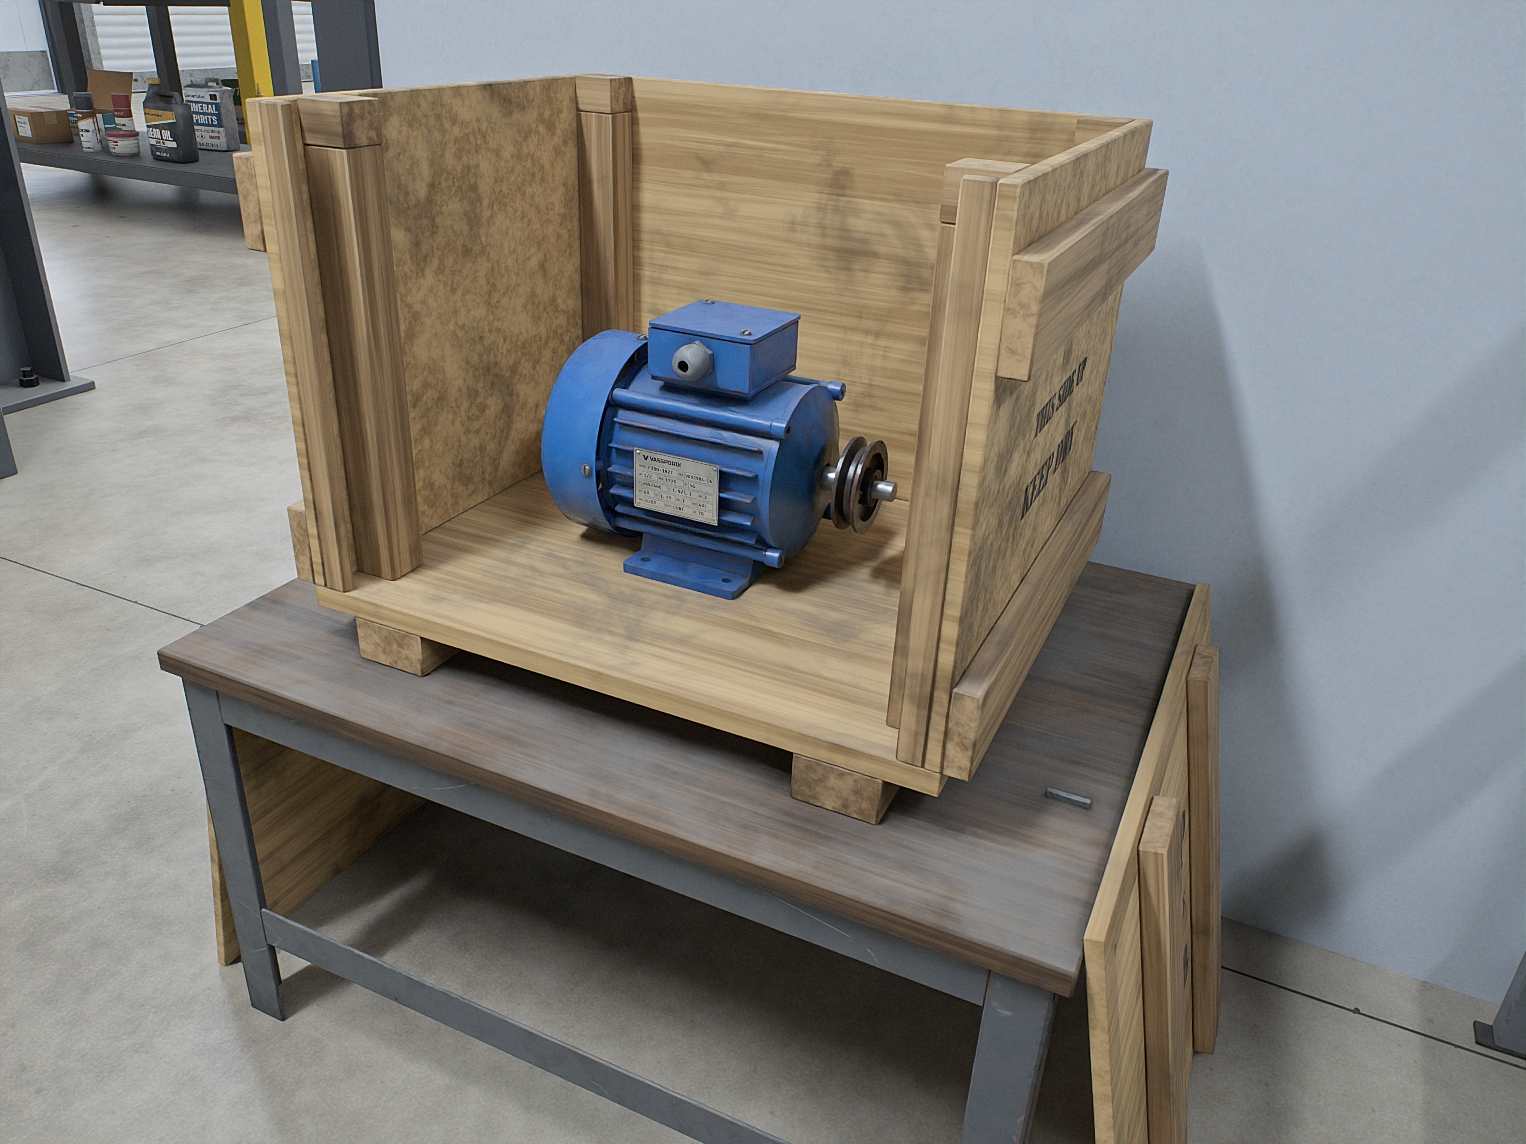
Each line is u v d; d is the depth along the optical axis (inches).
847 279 42.08
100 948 46.45
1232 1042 44.67
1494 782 43.57
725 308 37.51
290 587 40.98
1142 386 43.43
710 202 43.20
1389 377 39.77
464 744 33.12
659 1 45.60
